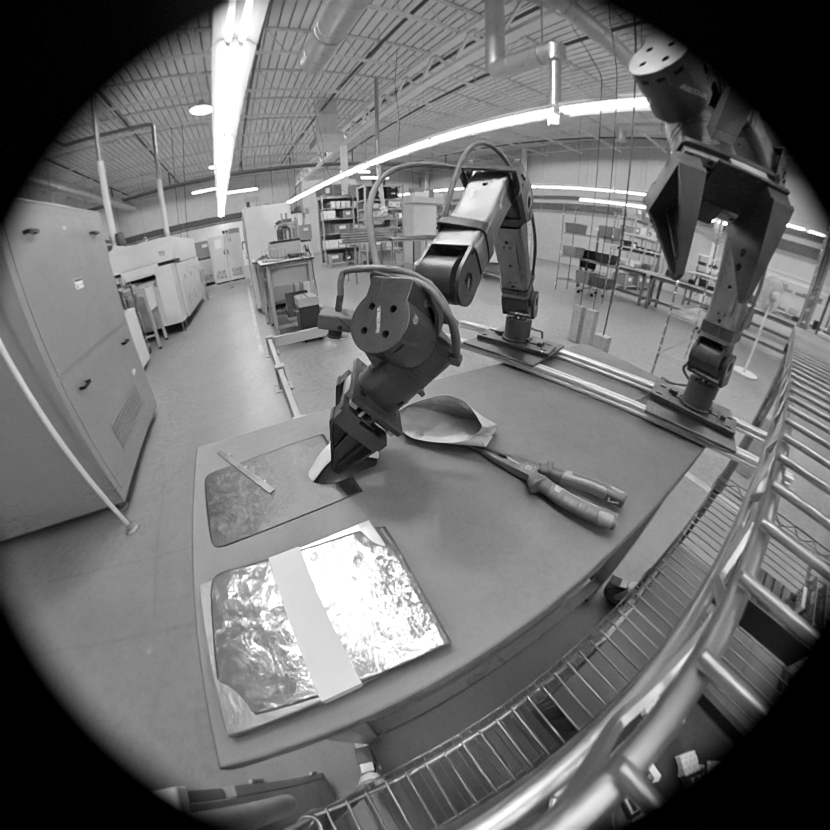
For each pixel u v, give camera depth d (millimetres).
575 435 480
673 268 205
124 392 1552
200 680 728
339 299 308
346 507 366
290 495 379
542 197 12103
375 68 5035
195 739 563
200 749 542
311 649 215
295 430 497
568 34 3151
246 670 191
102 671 644
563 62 2168
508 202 373
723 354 387
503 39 2453
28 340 725
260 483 392
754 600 284
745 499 93
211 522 333
